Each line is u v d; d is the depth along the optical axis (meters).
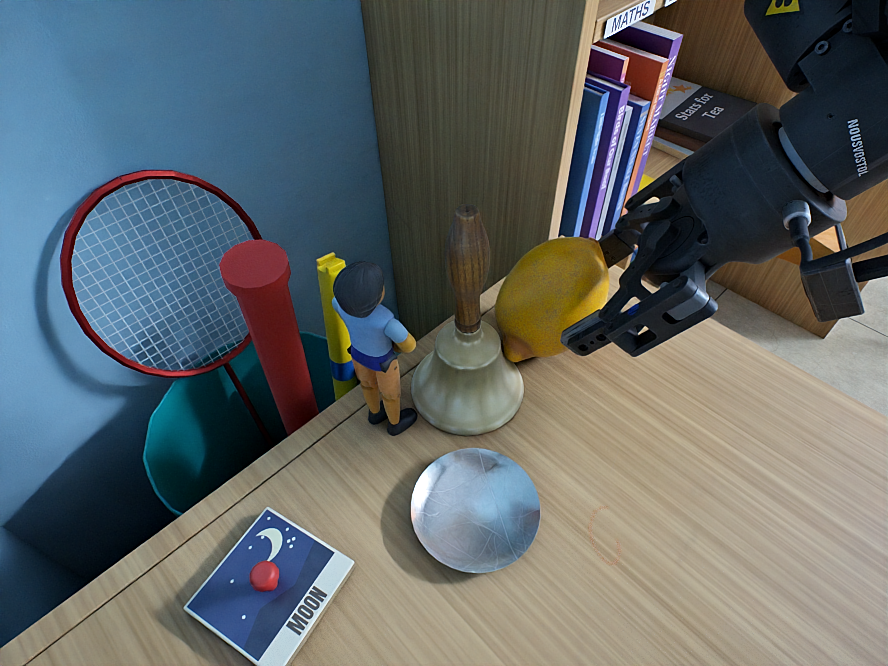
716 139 0.306
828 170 0.269
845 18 0.257
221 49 0.524
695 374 0.420
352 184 0.729
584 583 0.325
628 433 0.388
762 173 0.278
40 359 0.563
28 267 0.509
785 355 1.188
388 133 0.688
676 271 0.320
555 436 0.388
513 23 0.470
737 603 0.317
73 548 0.732
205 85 0.531
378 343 0.312
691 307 0.302
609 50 0.647
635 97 0.649
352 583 0.327
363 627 0.312
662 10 1.004
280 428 0.823
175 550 0.343
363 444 0.386
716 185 0.295
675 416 0.397
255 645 0.300
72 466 0.661
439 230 0.724
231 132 0.574
